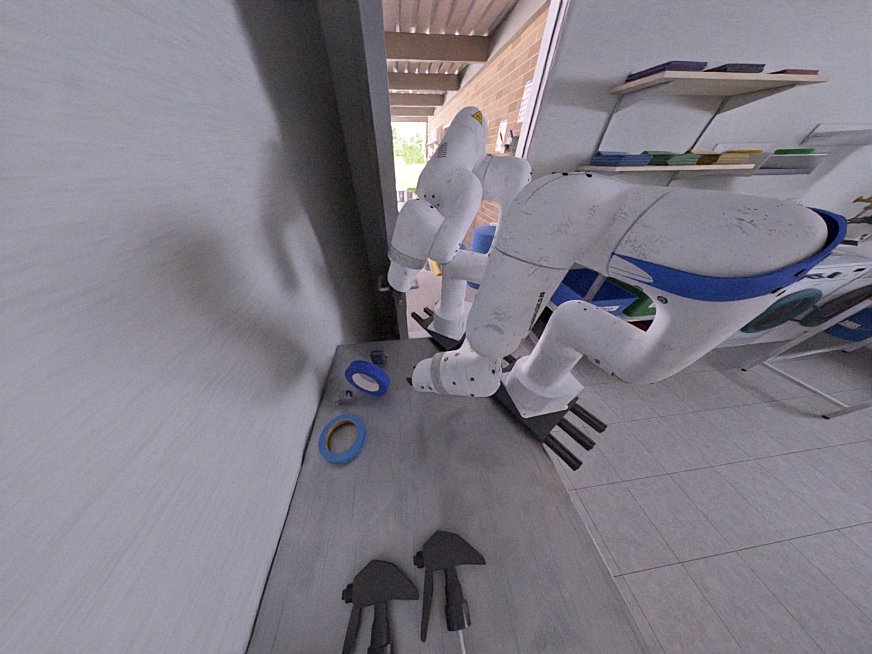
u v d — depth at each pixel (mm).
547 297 199
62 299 146
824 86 1156
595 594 296
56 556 135
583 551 328
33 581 126
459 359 302
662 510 1015
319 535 345
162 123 220
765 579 847
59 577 136
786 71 905
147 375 190
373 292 1648
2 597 117
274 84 447
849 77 1142
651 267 161
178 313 220
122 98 189
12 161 131
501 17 2159
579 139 1183
